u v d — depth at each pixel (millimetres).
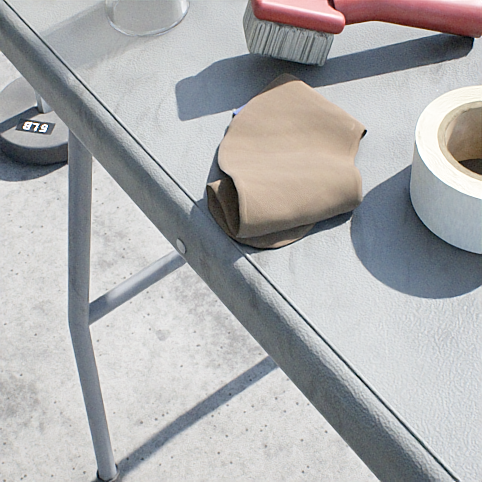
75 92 650
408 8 635
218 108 629
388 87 635
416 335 504
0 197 1697
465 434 465
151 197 595
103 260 1590
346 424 493
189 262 584
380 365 493
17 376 1448
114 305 1123
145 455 1351
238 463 1335
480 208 518
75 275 1046
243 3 704
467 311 513
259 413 1386
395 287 526
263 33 626
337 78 643
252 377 1426
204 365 1444
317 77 645
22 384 1438
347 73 646
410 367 492
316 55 641
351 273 534
